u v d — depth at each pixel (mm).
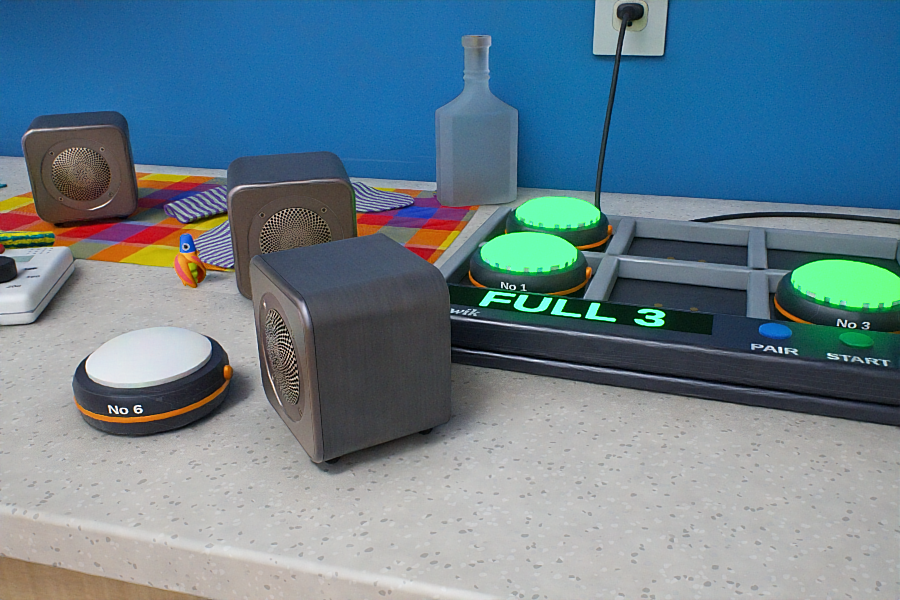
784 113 816
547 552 358
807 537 365
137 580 384
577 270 568
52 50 1009
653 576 343
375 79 914
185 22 949
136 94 1001
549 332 491
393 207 830
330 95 935
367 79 917
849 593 333
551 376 503
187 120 996
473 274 581
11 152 1083
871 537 365
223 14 933
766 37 795
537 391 488
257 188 572
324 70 926
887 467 413
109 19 973
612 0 814
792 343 467
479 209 835
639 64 835
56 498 397
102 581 429
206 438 445
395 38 891
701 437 441
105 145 770
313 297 381
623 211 823
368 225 787
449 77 891
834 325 500
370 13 888
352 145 951
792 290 525
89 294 636
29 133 744
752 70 809
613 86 741
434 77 896
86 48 995
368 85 919
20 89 1042
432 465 419
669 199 860
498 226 705
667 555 355
